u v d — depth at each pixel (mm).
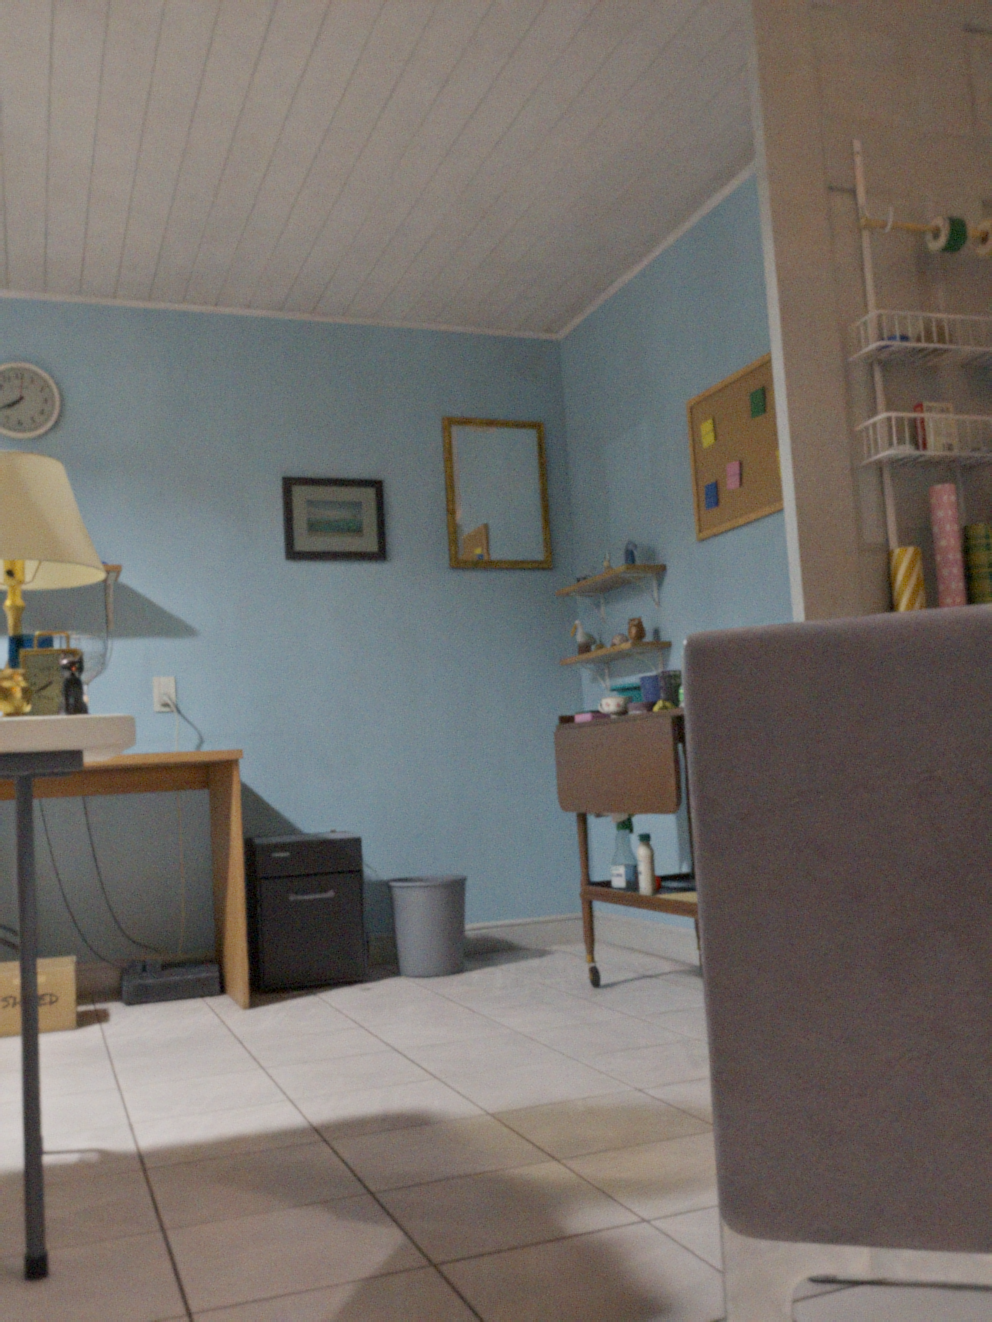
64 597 3944
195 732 4047
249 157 3220
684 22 2734
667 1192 1790
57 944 3827
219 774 3768
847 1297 1405
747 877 856
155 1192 1917
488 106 3040
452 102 3012
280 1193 1882
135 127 3039
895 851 823
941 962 809
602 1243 1611
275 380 4270
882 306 2075
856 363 2054
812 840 842
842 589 1991
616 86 2981
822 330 2032
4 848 3802
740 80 2983
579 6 2656
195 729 4048
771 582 3392
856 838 832
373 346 4413
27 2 2528
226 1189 1914
